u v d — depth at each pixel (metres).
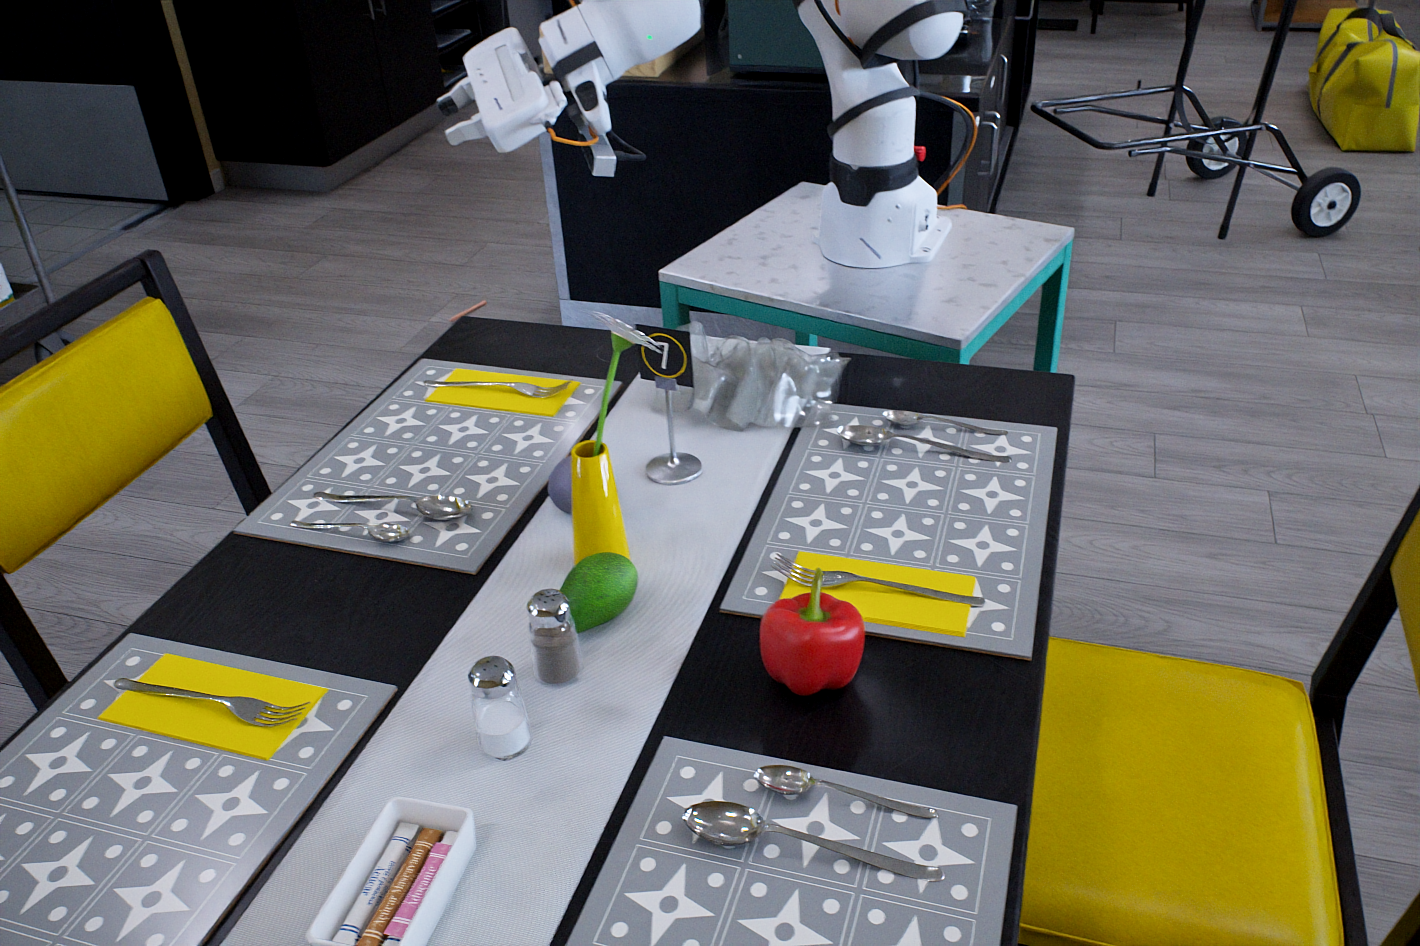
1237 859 1.166
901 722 0.943
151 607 1.106
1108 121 4.625
